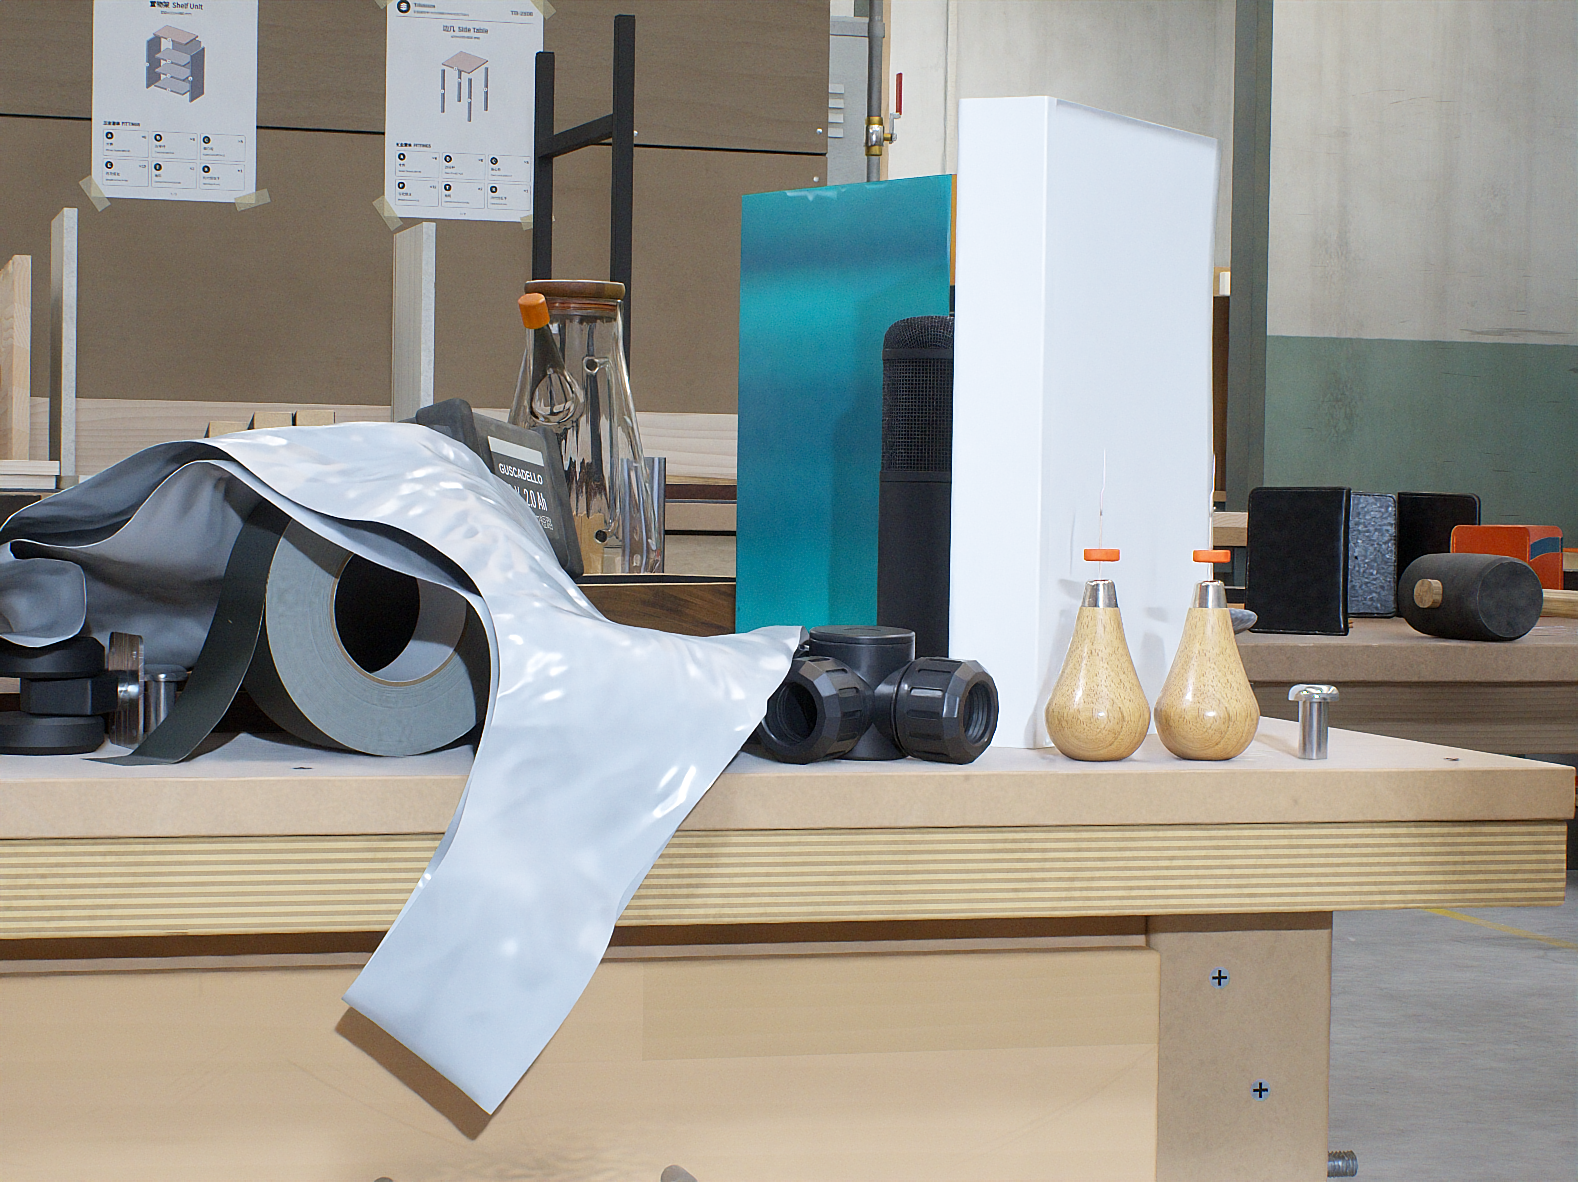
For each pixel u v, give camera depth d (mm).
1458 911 6693
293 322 4369
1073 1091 1134
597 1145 1087
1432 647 2156
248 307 4352
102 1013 1040
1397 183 7673
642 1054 1090
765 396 1610
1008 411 1173
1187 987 1159
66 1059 1038
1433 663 2156
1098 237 1203
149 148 4309
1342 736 1263
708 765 1009
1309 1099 1173
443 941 960
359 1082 1064
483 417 1631
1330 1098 4548
